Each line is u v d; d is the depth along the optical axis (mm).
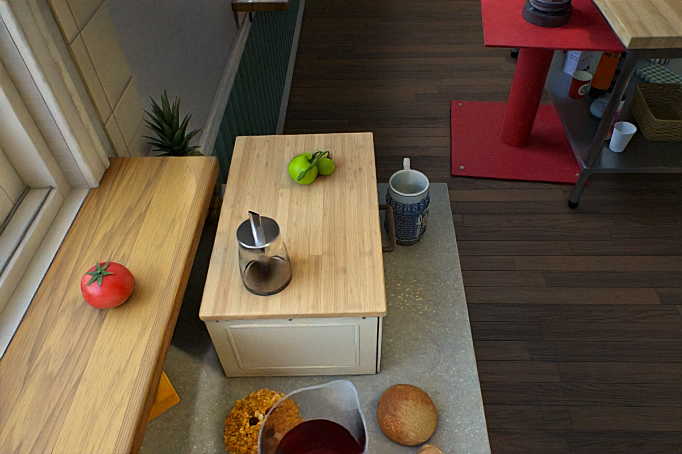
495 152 2674
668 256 2195
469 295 2095
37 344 673
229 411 843
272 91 2597
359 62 3359
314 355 825
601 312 2019
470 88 3110
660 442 1680
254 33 2169
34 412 610
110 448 579
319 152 920
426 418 779
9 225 785
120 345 668
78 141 822
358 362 839
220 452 799
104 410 609
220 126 1648
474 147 2708
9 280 723
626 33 1773
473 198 2472
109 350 663
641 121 2365
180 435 819
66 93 787
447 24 3670
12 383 637
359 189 896
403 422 771
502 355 1909
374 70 3286
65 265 762
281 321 754
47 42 739
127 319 694
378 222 841
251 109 2107
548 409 1766
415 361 892
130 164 916
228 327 763
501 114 2896
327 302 738
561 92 2608
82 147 832
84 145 838
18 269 742
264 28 2387
